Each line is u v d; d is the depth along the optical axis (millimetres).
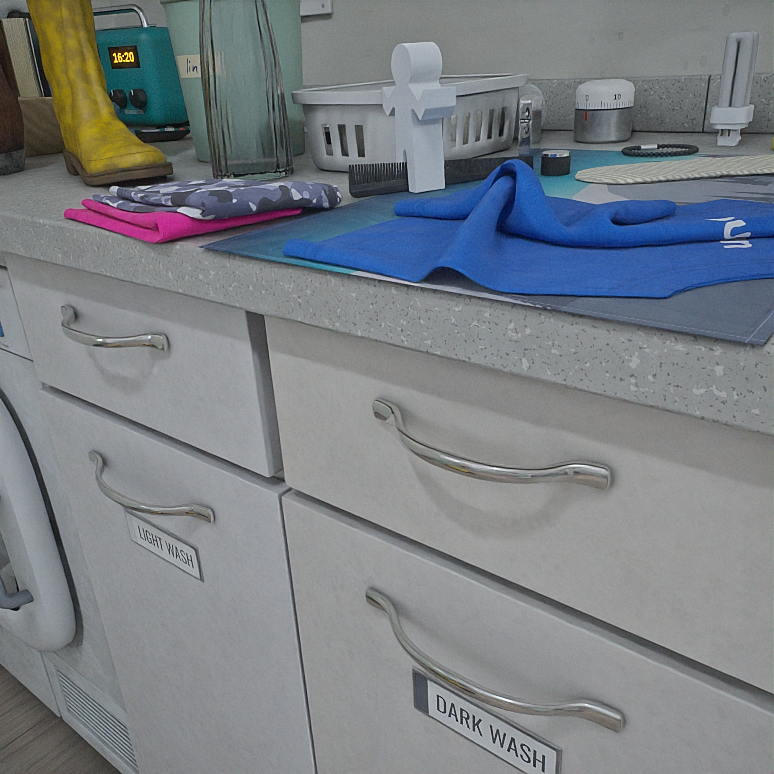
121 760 1136
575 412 372
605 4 882
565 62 935
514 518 424
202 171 797
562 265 382
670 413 340
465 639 491
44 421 847
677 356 305
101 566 849
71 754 1218
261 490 581
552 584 424
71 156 799
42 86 1215
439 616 499
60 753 1221
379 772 624
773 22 786
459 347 375
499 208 415
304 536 566
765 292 333
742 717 376
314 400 499
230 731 789
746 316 307
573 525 399
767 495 326
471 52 1010
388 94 605
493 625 468
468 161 631
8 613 1072
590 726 447
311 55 1182
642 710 416
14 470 892
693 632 376
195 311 549
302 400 507
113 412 720
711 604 364
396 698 568
